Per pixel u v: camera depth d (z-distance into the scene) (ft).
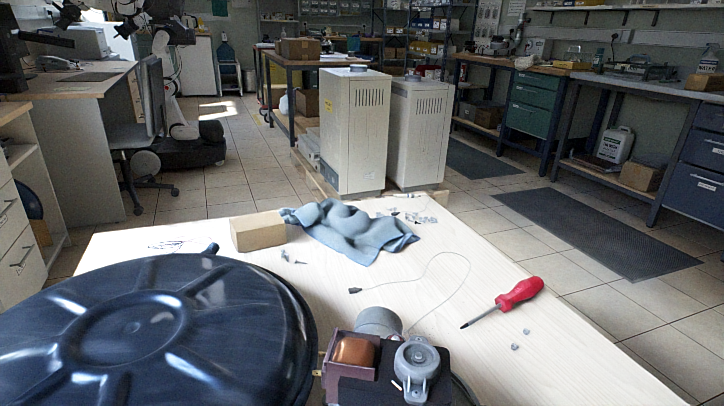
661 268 6.751
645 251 7.249
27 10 9.907
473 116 13.438
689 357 4.931
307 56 10.510
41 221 6.013
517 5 13.019
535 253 7.066
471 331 1.767
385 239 2.360
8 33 6.011
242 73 20.389
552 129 10.128
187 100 18.384
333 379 1.122
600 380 1.546
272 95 14.818
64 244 6.665
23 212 5.102
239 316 1.410
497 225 8.007
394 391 1.070
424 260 2.282
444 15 16.744
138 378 1.155
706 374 4.694
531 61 10.280
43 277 5.413
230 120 15.189
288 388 1.229
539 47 11.758
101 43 11.058
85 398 1.091
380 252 2.343
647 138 9.720
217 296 1.508
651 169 8.050
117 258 2.181
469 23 15.408
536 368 1.589
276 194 9.004
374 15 22.461
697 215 7.285
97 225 7.407
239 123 14.816
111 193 7.244
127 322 1.344
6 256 4.562
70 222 7.182
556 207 8.892
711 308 5.836
